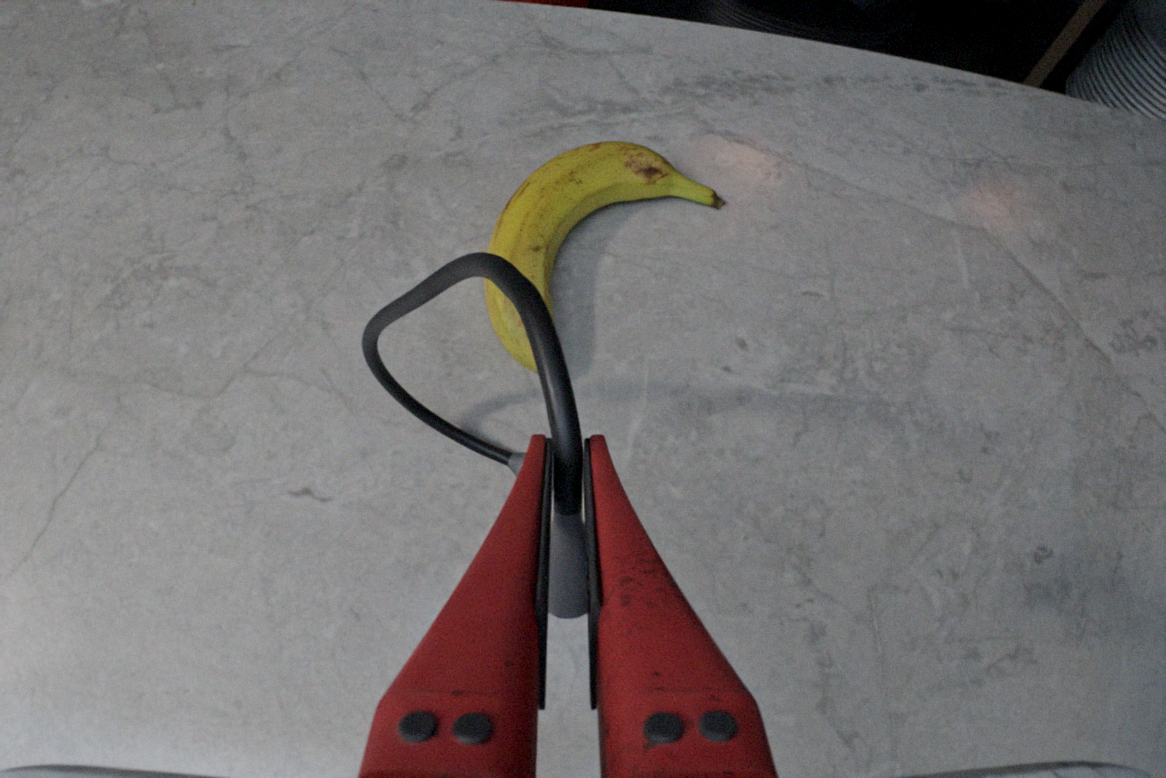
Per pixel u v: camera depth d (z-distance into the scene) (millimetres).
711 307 411
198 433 359
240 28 451
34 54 433
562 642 344
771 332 409
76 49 436
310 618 336
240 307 384
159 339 374
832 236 435
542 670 117
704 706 88
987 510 386
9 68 427
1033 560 379
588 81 458
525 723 90
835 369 405
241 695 320
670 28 481
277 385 372
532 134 439
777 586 362
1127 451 407
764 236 430
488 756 81
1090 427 410
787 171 448
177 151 414
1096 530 388
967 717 347
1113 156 490
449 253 407
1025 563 378
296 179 414
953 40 839
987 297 433
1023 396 412
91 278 382
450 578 349
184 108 425
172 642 324
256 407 367
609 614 109
